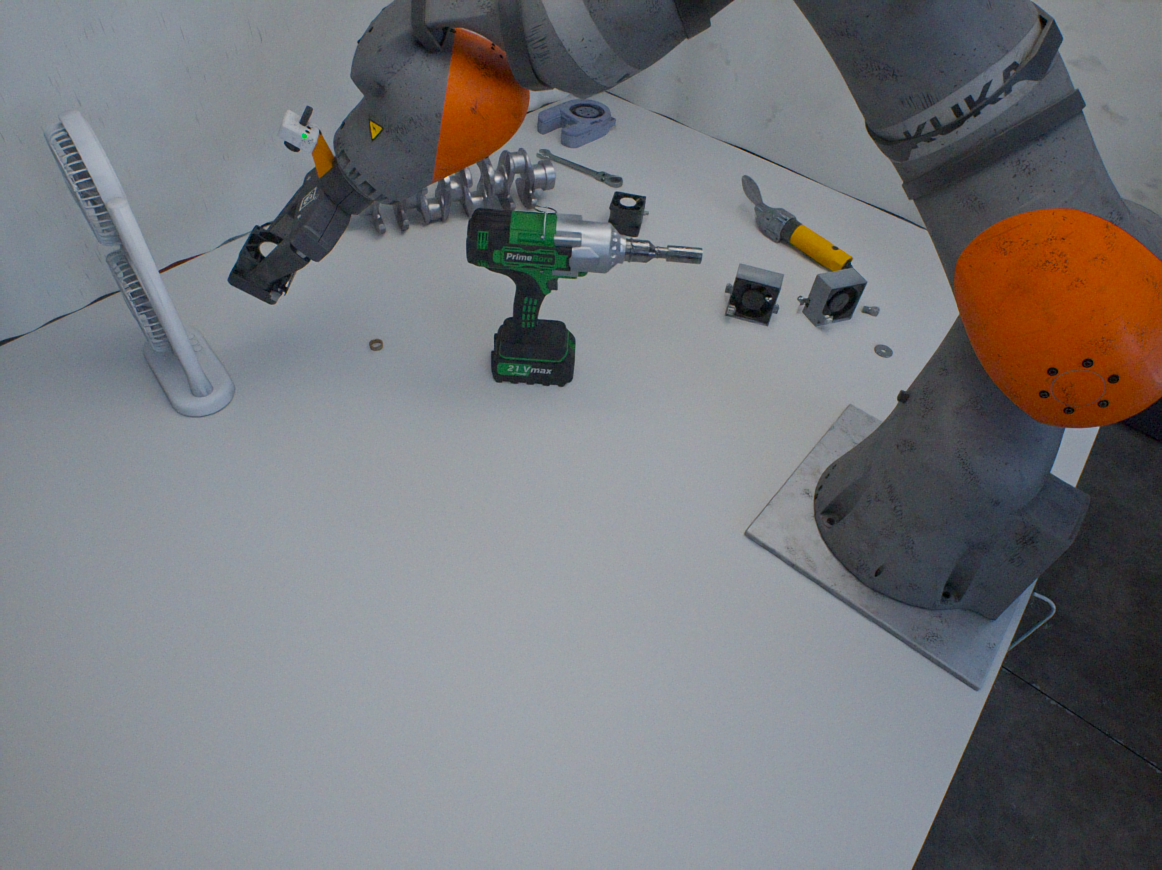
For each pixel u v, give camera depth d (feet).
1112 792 5.126
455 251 3.988
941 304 4.019
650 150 4.987
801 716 2.366
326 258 3.856
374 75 2.103
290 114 2.325
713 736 2.300
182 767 2.107
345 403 3.153
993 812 4.982
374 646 2.415
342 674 2.341
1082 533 6.756
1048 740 5.363
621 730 2.291
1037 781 5.148
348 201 2.461
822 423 3.301
